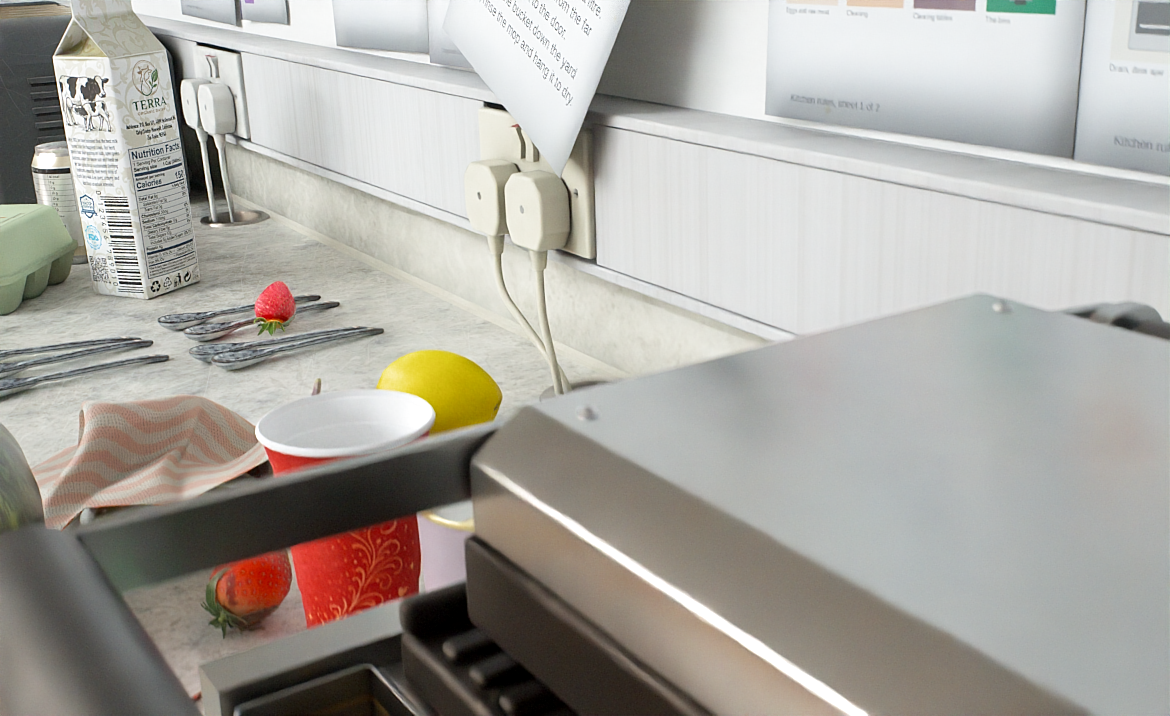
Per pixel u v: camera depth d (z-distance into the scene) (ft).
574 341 3.424
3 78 4.961
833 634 0.832
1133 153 1.986
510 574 1.117
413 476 1.153
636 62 3.008
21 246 4.059
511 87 3.076
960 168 2.143
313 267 4.408
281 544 1.103
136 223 4.032
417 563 2.098
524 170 3.161
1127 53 1.966
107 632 0.836
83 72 3.936
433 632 1.278
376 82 3.810
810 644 0.836
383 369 3.404
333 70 4.056
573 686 1.055
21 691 0.809
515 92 3.062
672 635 0.936
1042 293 1.988
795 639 0.845
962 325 1.341
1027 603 0.821
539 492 1.082
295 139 4.430
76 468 2.545
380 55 4.131
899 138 2.384
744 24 2.675
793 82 2.550
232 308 3.887
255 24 4.985
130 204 4.014
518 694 1.148
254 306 3.919
